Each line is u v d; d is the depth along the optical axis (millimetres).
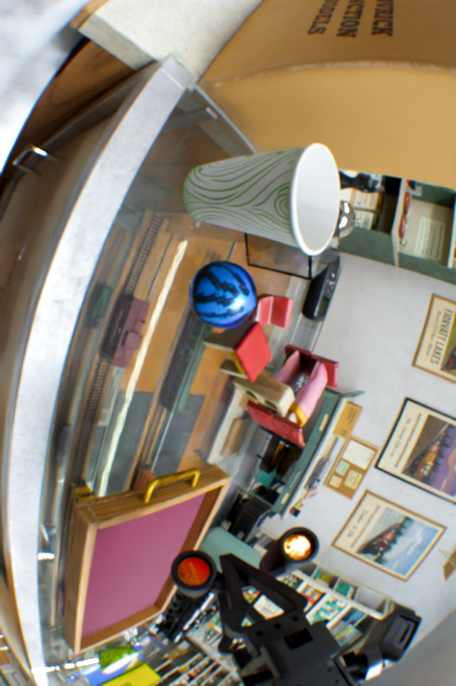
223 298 231
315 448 1645
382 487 1738
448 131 126
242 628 113
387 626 116
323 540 1890
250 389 355
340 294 2175
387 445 1774
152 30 146
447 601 1112
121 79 202
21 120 171
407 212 1548
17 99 156
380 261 1977
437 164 167
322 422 1652
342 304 2156
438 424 1586
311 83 151
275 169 156
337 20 124
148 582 392
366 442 1871
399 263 1829
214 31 184
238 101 205
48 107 263
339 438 2009
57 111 274
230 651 142
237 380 369
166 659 1960
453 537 1298
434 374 1656
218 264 240
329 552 1834
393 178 1737
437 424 1591
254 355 304
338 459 1967
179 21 155
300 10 151
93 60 170
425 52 84
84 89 222
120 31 130
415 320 1801
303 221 218
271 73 157
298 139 234
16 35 109
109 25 121
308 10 144
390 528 1613
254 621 170
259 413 414
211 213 212
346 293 2147
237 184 178
